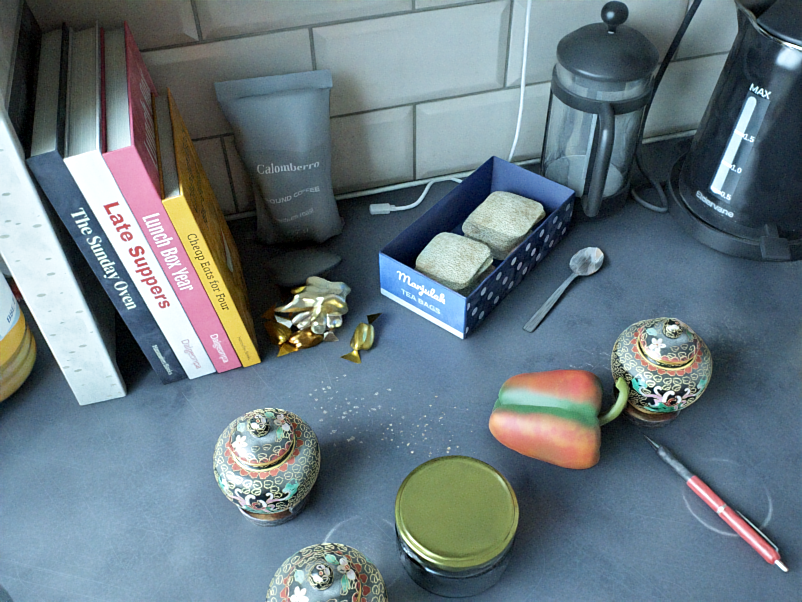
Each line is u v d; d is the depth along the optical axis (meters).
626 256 0.792
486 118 0.843
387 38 0.745
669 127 0.924
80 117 0.548
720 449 0.632
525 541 0.580
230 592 0.556
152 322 0.631
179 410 0.668
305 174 0.740
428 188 0.869
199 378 0.692
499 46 0.785
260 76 0.738
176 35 0.689
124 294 0.603
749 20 0.701
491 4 0.753
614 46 0.712
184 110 0.741
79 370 0.641
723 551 0.571
